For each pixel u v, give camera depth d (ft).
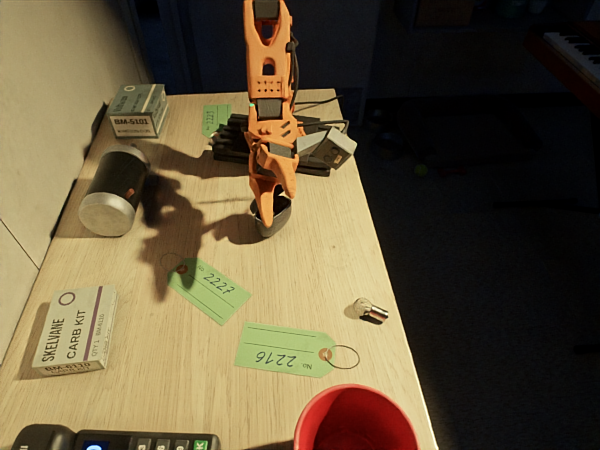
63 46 2.284
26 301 1.811
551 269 5.651
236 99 2.938
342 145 1.698
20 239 1.794
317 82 7.185
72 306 1.686
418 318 5.133
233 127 2.527
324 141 1.703
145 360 1.619
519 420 4.306
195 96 2.965
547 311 5.201
